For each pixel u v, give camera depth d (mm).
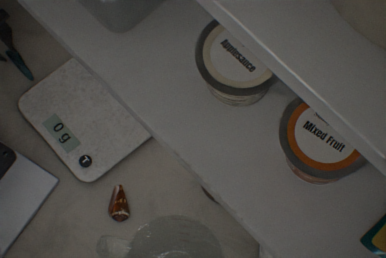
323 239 749
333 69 454
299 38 460
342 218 756
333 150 723
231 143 780
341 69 454
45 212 1234
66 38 817
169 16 825
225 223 1228
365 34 454
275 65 463
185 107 792
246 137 782
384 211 758
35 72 1310
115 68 806
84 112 1268
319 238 750
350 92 449
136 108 792
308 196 763
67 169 1256
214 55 753
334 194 764
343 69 454
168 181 1250
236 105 783
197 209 1235
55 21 823
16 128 1278
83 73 1289
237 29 469
